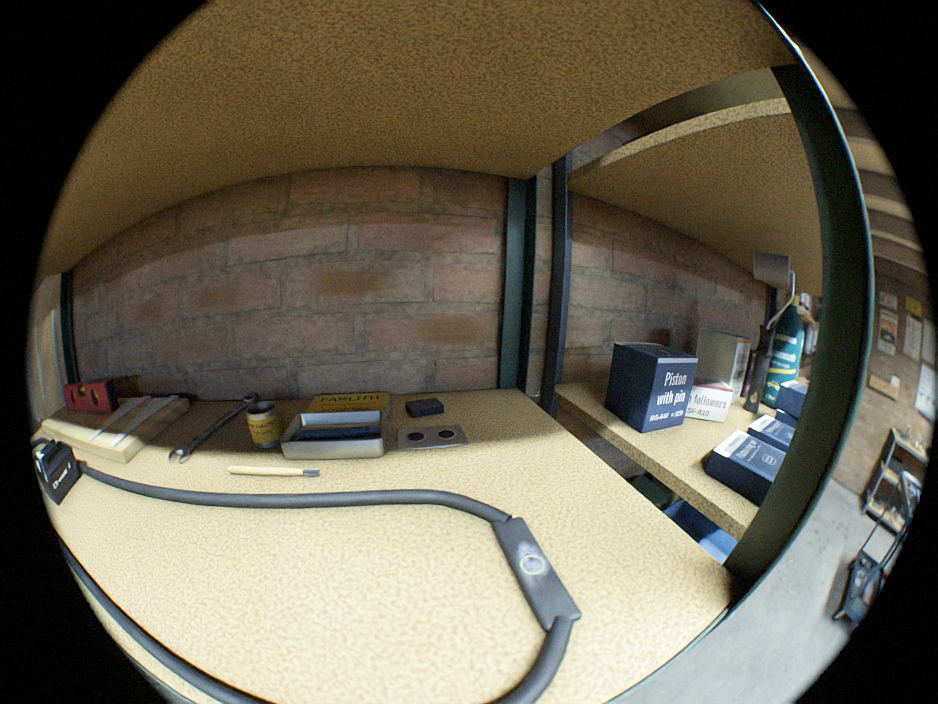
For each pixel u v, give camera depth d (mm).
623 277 499
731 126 111
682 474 226
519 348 457
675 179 264
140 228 188
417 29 83
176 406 247
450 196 372
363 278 372
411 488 218
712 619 77
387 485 218
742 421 327
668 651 70
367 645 85
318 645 76
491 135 246
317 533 154
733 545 377
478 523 185
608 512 191
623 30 64
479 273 420
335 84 127
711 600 91
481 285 426
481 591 129
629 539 160
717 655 454
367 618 102
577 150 400
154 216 199
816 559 554
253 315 332
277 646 65
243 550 117
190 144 108
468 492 219
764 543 88
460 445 291
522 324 444
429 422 338
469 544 165
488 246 411
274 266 325
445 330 429
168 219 218
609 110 165
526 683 67
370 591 120
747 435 229
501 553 158
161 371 282
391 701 57
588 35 79
